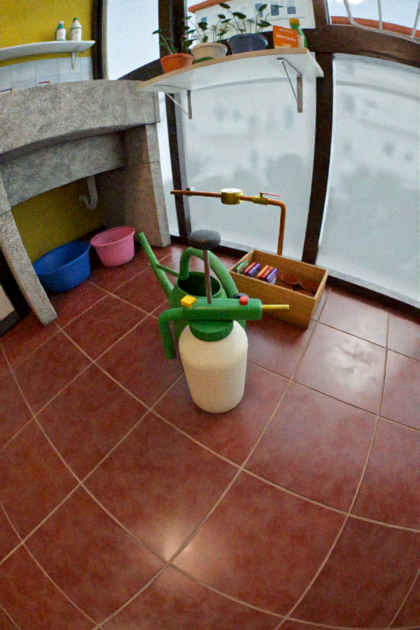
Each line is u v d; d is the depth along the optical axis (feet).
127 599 0.525
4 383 1.749
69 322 2.508
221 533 0.966
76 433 1.464
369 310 2.458
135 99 2.094
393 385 1.657
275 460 1.335
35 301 2.230
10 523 0.717
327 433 1.441
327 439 1.404
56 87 1.237
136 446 1.433
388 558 0.585
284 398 1.712
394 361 1.855
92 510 1.013
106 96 1.771
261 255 2.825
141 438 1.484
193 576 0.725
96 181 3.844
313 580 0.628
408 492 0.924
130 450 1.405
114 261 3.440
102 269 3.482
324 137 1.871
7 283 3.091
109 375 1.931
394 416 1.432
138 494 1.155
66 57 1.844
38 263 3.042
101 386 1.830
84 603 0.406
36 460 1.215
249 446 1.434
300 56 1.008
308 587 0.593
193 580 0.702
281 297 2.242
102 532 0.899
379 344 2.044
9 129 1.119
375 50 0.863
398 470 1.084
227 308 1.189
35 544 0.666
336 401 1.637
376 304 2.538
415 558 0.485
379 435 1.342
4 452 1.182
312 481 1.182
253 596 0.595
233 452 1.406
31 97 1.095
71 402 1.682
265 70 1.446
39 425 1.469
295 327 2.315
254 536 0.938
